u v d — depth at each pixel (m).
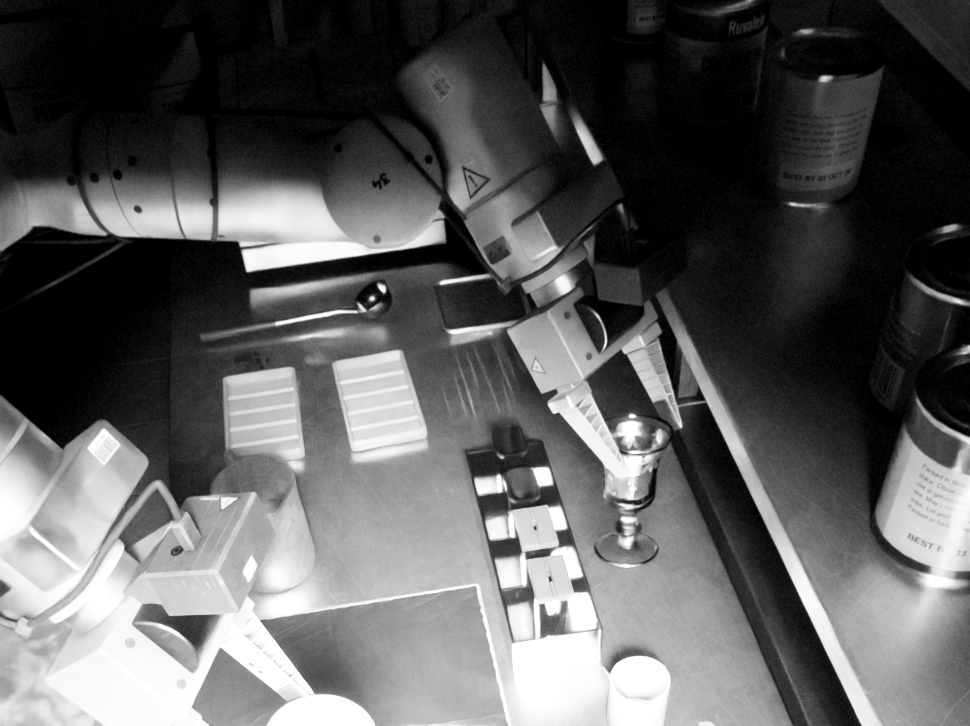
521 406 1.569
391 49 1.917
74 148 0.958
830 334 0.914
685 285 0.971
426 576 1.377
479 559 1.388
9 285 3.506
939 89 3.430
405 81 0.869
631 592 1.336
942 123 3.515
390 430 1.556
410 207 0.896
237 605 0.588
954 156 1.906
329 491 1.486
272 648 0.743
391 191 0.890
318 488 1.491
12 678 1.473
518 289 1.741
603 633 1.300
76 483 0.582
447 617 1.331
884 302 0.936
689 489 1.440
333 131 0.974
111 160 0.963
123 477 0.607
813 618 0.756
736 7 1.046
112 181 0.970
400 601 1.352
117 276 3.550
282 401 1.614
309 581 1.385
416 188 0.890
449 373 1.628
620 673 1.191
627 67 1.239
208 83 3.420
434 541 1.414
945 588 0.735
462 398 1.589
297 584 1.380
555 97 2.127
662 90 1.129
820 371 0.885
